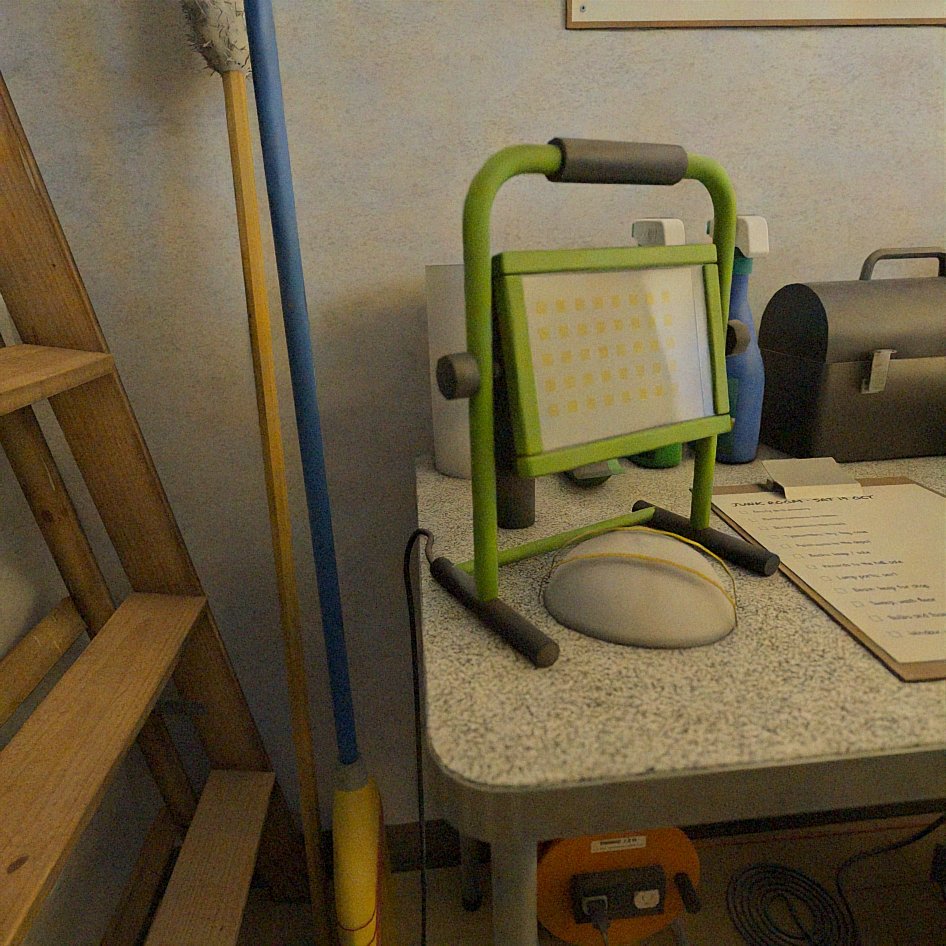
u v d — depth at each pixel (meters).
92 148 0.723
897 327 0.688
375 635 0.952
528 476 0.396
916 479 0.676
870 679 0.371
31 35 0.685
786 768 0.318
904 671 0.372
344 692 0.733
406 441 0.863
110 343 0.789
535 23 0.724
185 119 0.722
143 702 0.602
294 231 0.579
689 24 0.734
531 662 0.398
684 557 0.429
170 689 0.949
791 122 0.782
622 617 0.412
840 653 0.396
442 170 0.763
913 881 1.045
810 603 0.451
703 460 0.517
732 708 0.352
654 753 0.323
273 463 0.706
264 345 0.685
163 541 0.756
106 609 0.773
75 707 0.584
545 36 0.729
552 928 0.911
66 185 0.732
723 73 0.758
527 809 0.311
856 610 0.433
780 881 1.045
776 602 0.454
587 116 0.759
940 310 0.695
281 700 0.972
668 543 0.444
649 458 0.732
